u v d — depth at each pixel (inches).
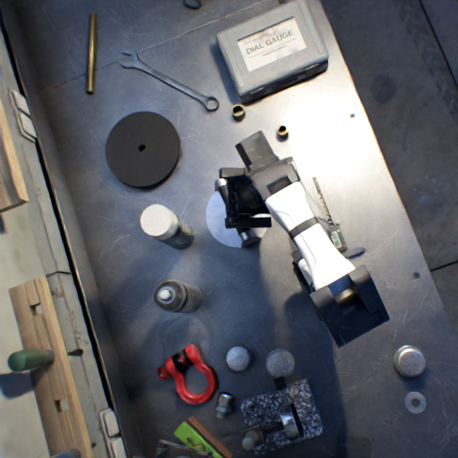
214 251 50.41
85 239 52.32
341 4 89.73
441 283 81.15
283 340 48.36
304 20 49.65
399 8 88.26
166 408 48.91
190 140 52.33
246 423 46.25
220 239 50.42
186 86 52.81
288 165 36.49
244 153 39.49
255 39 50.01
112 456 42.37
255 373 48.28
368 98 86.80
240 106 50.96
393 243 48.28
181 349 49.50
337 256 32.89
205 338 49.35
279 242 49.70
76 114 54.37
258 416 46.19
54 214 48.35
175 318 49.99
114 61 54.65
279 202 35.55
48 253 45.28
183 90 52.78
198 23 53.99
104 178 52.97
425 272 47.54
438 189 83.22
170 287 43.03
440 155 83.93
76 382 43.35
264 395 46.37
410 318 47.16
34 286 37.50
